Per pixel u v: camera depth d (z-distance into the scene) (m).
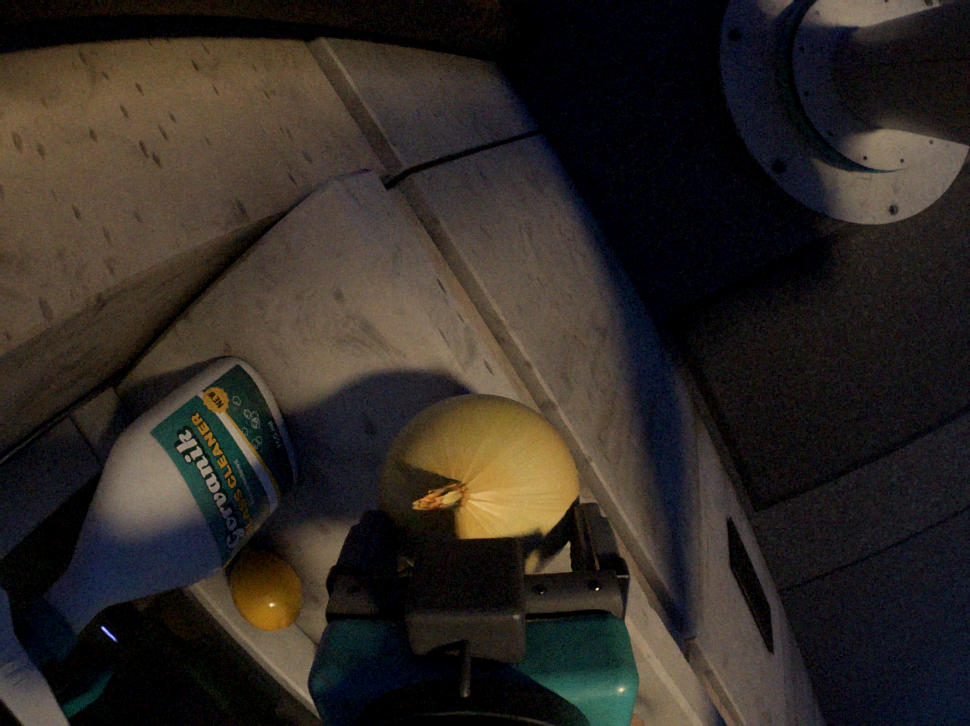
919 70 0.420
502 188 0.682
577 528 0.225
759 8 0.780
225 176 0.314
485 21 0.649
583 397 0.615
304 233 0.315
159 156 0.272
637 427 0.739
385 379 0.339
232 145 0.328
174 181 0.276
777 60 0.798
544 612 0.167
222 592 0.438
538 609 0.168
